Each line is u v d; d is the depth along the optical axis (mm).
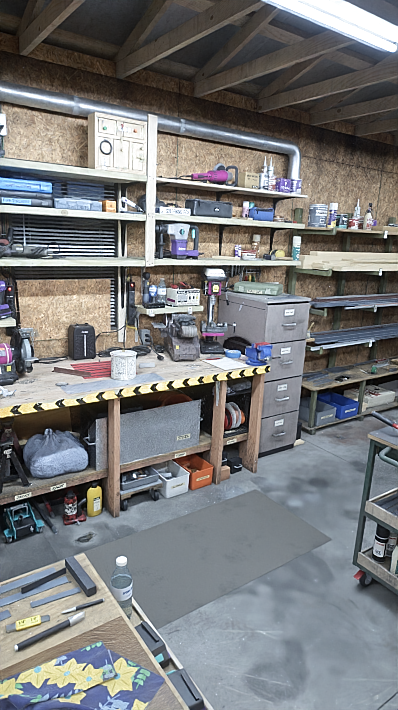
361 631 2205
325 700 1867
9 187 2636
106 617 1200
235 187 3509
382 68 2887
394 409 5152
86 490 3035
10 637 1129
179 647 2073
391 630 2219
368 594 2438
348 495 3373
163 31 2978
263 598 2376
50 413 3333
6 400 2469
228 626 2196
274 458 3879
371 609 2339
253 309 3647
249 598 2372
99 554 2633
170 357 3467
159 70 3307
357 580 2534
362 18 1900
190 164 3573
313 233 4111
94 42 2967
